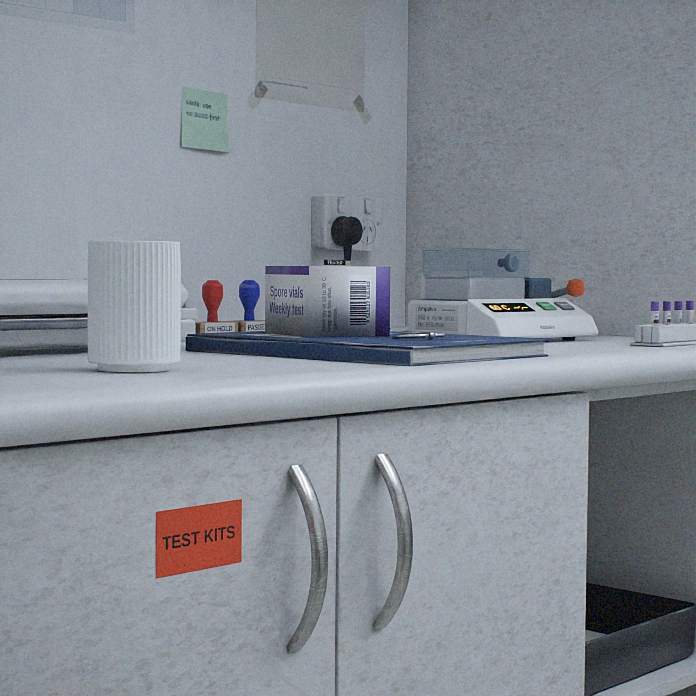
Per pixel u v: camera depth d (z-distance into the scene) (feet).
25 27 5.297
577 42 6.149
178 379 3.520
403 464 4.072
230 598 3.612
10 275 5.296
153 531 3.422
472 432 4.294
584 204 6.150
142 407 3.302
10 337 4.361
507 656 4.469
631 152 5.976
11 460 3.126
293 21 6.273
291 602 3.770
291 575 3.766
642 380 4.877
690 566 5.784
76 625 3.271
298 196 6.353
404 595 4.100
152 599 3.429
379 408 3.935
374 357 4.153
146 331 3.689
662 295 5.893
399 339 4.455
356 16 6.567
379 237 6.606
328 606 3.873
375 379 3.890
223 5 5.988
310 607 3.698
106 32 5.562
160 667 3.457
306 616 3.709
